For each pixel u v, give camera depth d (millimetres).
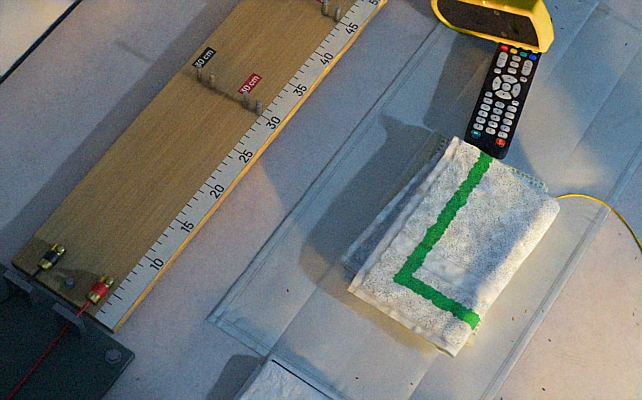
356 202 1238
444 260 1181
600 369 1162
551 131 1290
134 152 1243
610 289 1204
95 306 1159
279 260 1203
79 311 1144
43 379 1125
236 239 1213
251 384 1128
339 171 1255
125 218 1206
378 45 1335
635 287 1206
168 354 1152
